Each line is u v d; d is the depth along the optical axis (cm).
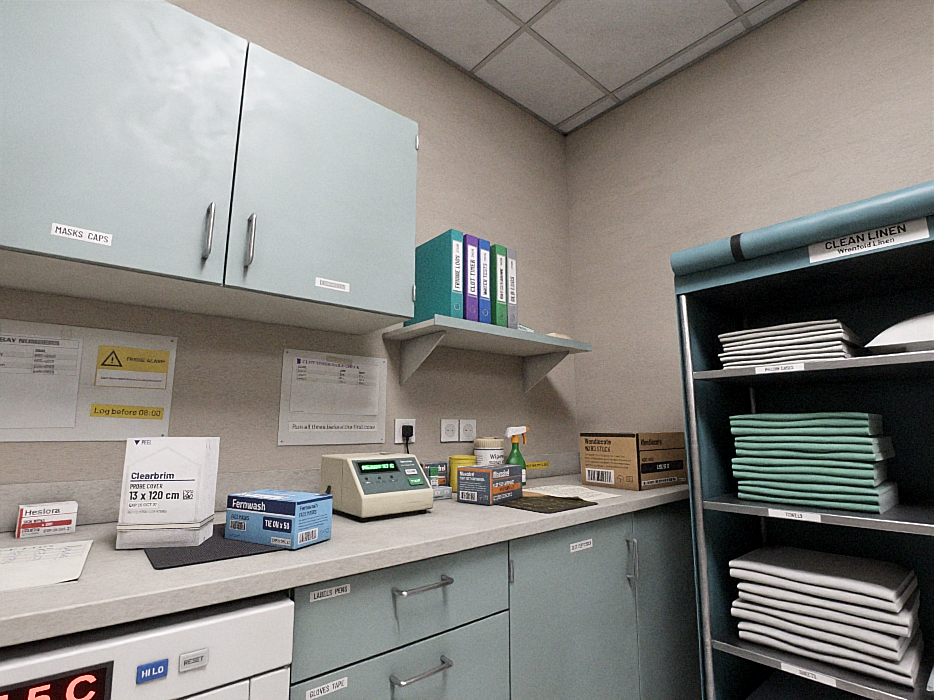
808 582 113.2
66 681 55.8
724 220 186.1
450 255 151.4
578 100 227.8
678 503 166.5
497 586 107.0
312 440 143.1
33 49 83.8
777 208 171.7
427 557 93.0
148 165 94.2
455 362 184.8
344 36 169.8
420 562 94.6
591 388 225.9
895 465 134.9
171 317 122.9
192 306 119.0
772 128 175.7
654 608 148.2
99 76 90.3
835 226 106.3
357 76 171.4
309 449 142.6
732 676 133.1
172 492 86.6
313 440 143.3
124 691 59.5
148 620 66.8
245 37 145.3
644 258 211.6
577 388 232.1
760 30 182.4
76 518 103.7
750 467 127.1
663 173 208.7
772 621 117.3
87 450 108.0
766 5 173.0
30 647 57.5
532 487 173.5
